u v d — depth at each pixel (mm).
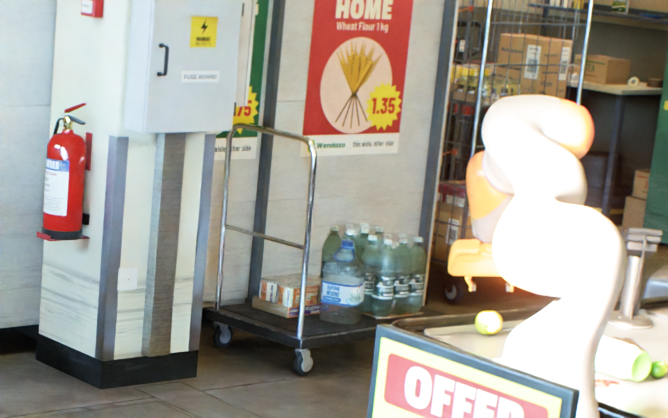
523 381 1438
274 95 7319
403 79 7779
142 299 6575
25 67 6634
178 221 6510
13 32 6562
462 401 1496
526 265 3184
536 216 3198
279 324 7041
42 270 6816
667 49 10088
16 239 6822
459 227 8277
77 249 6598
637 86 10759
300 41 7379
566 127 3497
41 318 6859
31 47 6626
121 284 6485
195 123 6329
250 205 7464
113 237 6415
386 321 7216
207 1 6213
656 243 4254
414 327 4105
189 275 6675
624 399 3678
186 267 6656
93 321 6565
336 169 7693
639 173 10652
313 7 7369
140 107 6214
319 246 7759
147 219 6487
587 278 3182
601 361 3834
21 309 6926
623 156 11258
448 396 1509
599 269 3176
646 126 11084
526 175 3361
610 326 4334
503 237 3213
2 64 6573
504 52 8466
